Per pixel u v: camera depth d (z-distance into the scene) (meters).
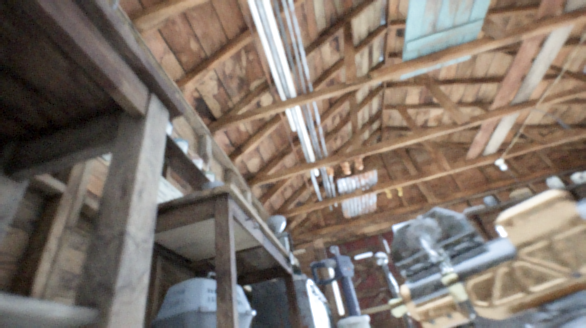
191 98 2.754
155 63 2.198
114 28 0.673
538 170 5.666
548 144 4.521
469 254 1.072
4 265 0.922
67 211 1.109
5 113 0.803
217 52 2.672
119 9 1.861
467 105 5.288
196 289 1.192
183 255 1.607
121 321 0.497
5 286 0.907
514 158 5.919
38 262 0.956
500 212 5.404
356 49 4.108
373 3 3.699
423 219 1.191
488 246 1.040
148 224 0.647
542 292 0.867
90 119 0.873
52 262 0.999
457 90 5.115
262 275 2.326
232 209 1.309
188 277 2.000
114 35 0.686
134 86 0.753
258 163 4.026
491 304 0.938
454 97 5.260
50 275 0.976
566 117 5.179
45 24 0.545
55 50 0.690
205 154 2.704
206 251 1.617
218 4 2.450
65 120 0.859
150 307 1.437
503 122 3.995
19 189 0.848
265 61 3.143
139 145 0.707
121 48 0.715
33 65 0.709
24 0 0.506
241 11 2.634
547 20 2.681
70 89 0.780
